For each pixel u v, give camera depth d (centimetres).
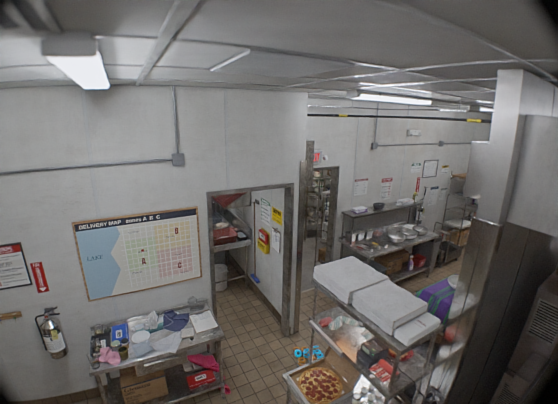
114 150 240.1
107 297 265.2
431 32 81.3
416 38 89.2
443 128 559.1
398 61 129.0
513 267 165.5
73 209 235.3
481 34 77.0
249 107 287.1
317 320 222.5
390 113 478.7
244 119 287.8
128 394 250.1
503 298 171.1
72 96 214.9
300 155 329.5
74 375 266.8
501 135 129.3
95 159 234.6
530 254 178.6
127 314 279.7
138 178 255.0
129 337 259.3
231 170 294.7
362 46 105.1
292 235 351.1
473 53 100.8
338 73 174.5
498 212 134.8
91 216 243.6
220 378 285.2
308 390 212.9
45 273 235.1
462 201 662.4
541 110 135.1
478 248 144.6
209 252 305.2
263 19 77.7
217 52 120.2
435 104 442.2
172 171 267.5
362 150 469.0
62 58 83.5
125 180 250.2
